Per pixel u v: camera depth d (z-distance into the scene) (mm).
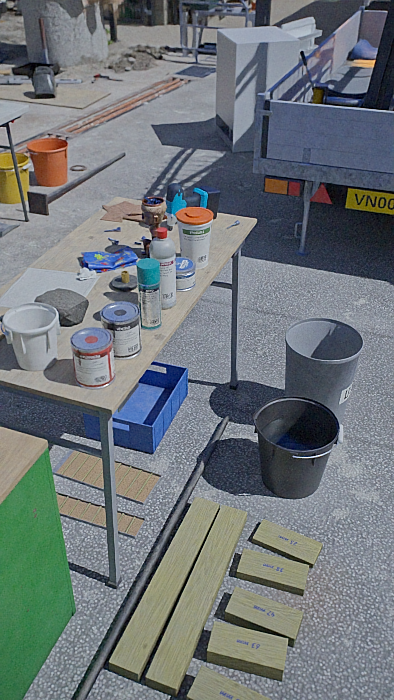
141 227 2444
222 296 3595
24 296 2032
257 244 4110
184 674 1864
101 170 5168
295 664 1910
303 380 2535
